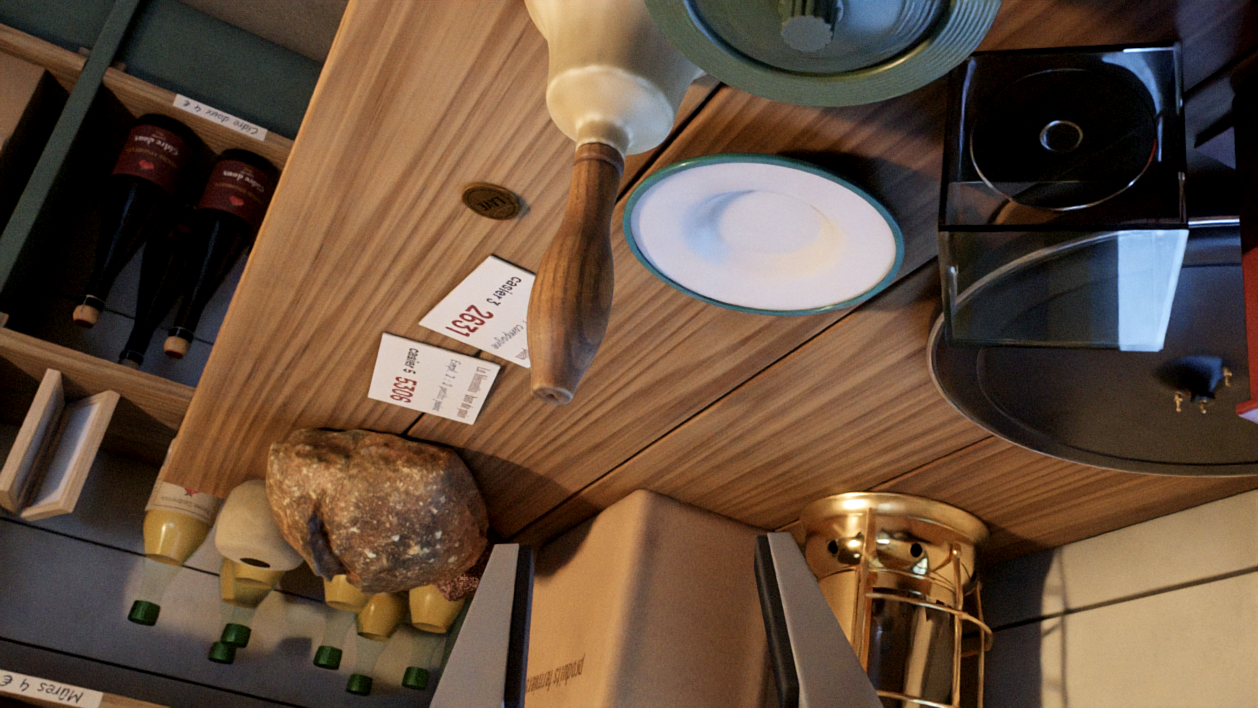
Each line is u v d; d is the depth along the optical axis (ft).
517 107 1.644
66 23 5.840
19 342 5.163
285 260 2.134
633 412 2.480
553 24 1.355
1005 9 1.354
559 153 1.722
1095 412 2.021
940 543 2.618
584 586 2.966
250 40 6.254
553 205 1.843
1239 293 1.652
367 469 2.708
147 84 5.818
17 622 5.749
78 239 6.488
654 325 2.132
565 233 1.237
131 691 5.869
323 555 2.817
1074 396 1.983
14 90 5.616
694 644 2.780
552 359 1.175
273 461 2.749
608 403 2.460
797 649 0.526
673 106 1.333
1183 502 2.444
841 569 2.661
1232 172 1.540
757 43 1.147
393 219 1.954
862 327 2.025
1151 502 2.469
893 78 1.171
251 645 6.178
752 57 1.187
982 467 2.449
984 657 2.889
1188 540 2.459
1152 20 1.337
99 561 5.996
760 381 2.264
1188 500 2.432
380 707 6.359
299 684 6.218
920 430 2.343
